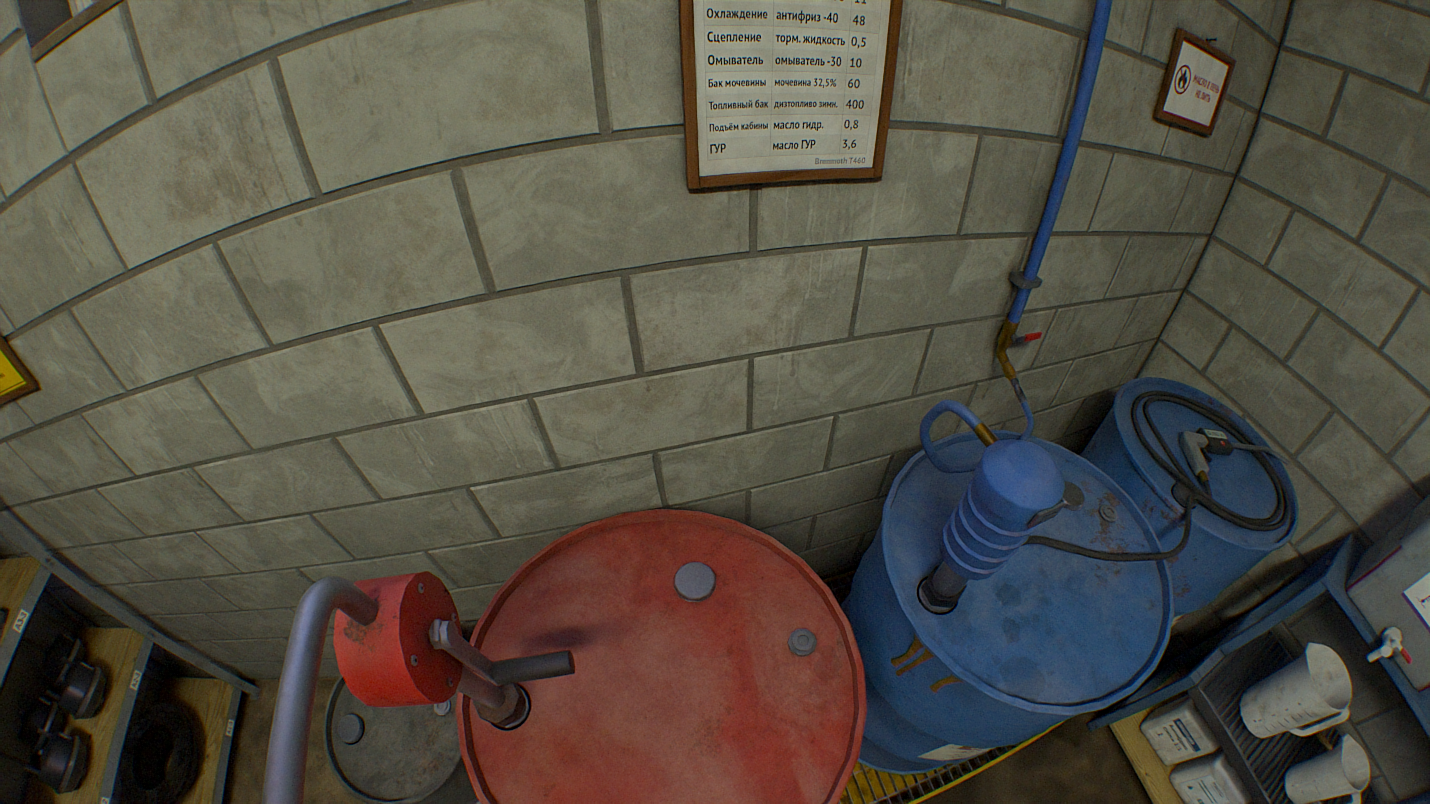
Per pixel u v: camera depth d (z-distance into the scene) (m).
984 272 0.864
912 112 0.616
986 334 0.989
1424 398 0.457
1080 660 0.563
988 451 0.488
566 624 0.648
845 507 1.311
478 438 0.797
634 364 0.789
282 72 0.354
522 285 0.640
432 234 0.552
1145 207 0.861
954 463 0.879
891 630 0.711
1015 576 0.686
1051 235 0.850
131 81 0.259
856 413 1.037
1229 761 0.736
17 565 0.458
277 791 0.154
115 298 0.395
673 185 0.609
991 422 1.244
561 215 0.593
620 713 0.552
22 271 0.279
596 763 0.498
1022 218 0.798
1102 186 0.796
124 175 0.317
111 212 0.330
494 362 0.708
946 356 0.998
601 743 0.519
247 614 0.953
